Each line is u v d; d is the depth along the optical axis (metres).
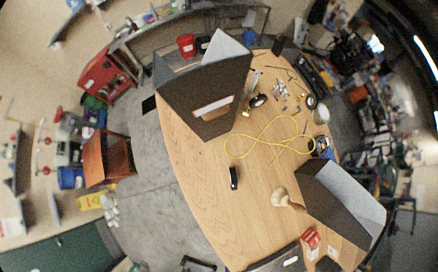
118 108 1.411
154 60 0.087
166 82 0.079
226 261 0.284
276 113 0.415
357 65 0.618
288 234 0.308
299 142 0.391
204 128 0.243
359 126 1.400
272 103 0.424
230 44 0.105
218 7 0.795
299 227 0.312
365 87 1.076
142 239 0.970
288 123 0.407
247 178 0.365
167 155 1.262
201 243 1.023
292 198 0.345
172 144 0.387
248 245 0.304
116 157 1.097
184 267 0.802
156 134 1.314
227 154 0.378
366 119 1.092
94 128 1.082
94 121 1.063
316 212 0.255
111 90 1.314
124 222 1.010
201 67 0.082
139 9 0.583
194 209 0.340
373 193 0.333
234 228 0.325
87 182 0.589
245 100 0.424
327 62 1.127
